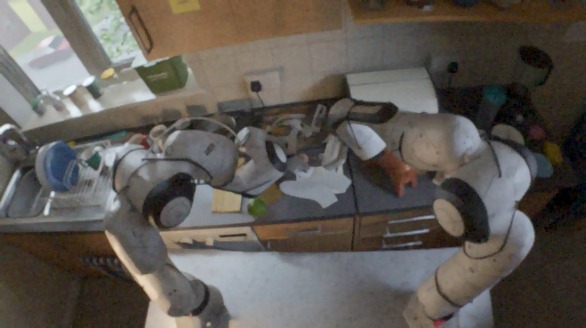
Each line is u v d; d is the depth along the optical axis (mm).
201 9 734
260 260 1132
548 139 1108
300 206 1125
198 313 935
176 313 713
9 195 1448
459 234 439
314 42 1181
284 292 1050
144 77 1283
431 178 1105
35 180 1572
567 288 1484
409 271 1021
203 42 818
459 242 1515
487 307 890
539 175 979
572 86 1295
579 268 1530
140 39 758
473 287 547
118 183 593
